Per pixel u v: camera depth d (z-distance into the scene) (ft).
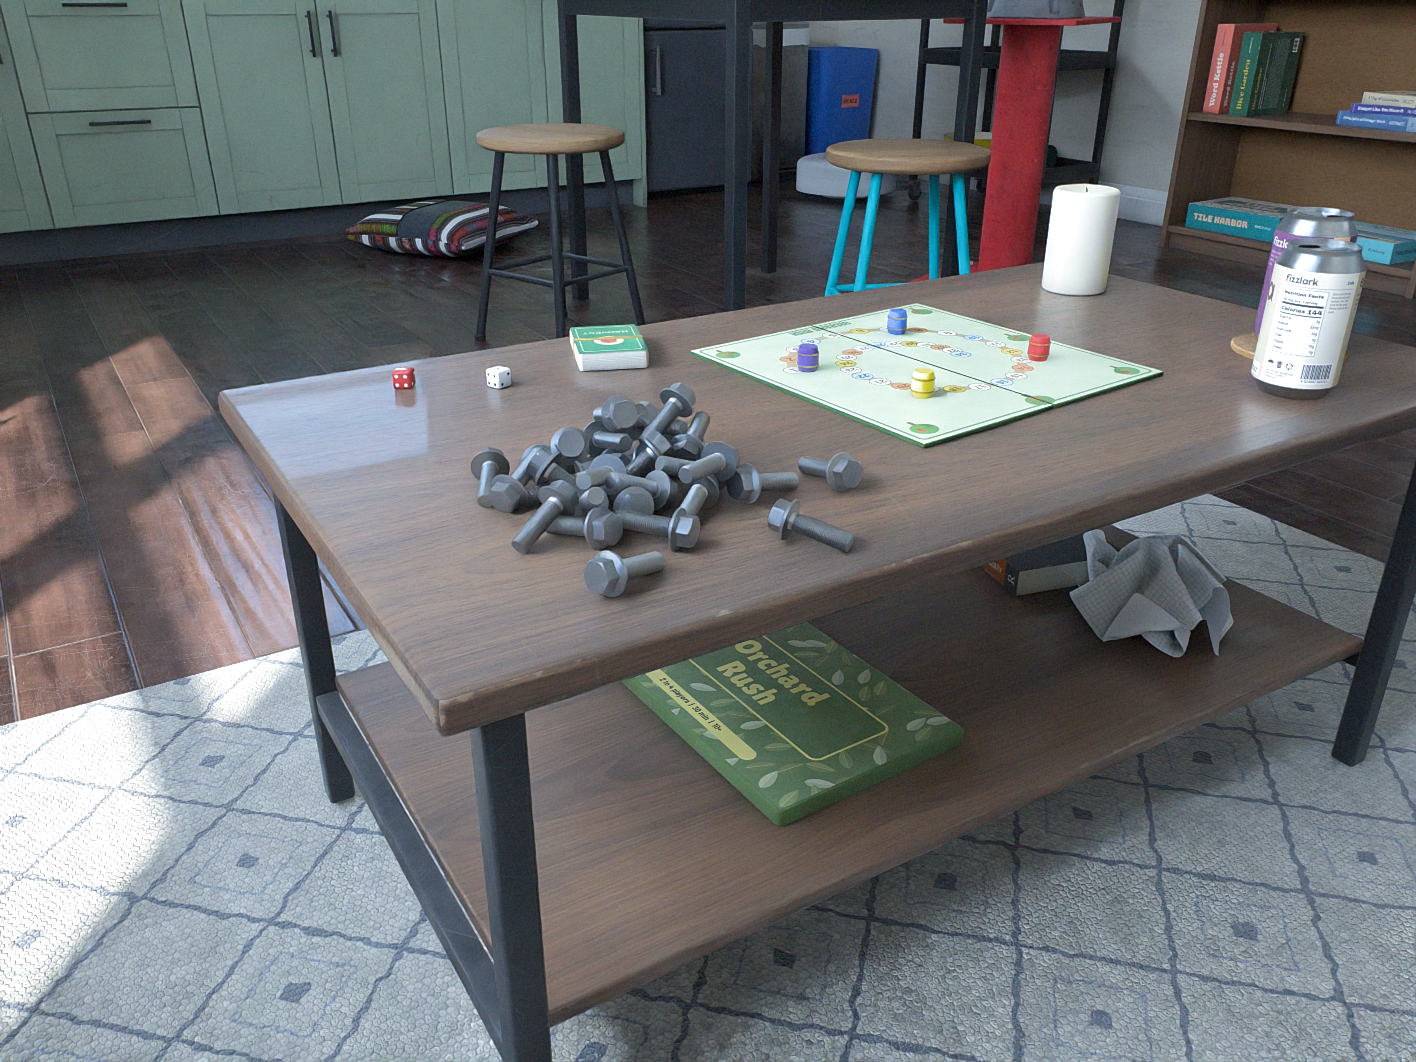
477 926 2.638
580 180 9.467
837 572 2.205
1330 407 3.069
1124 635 3.676
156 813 3.726
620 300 9.866
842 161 7.125
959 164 6.950
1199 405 3.084
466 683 1.853
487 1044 2.915
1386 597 3.671
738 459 2.468
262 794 3.812
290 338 8.784
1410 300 9.854
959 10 7.863
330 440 2.841
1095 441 2.840
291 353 8.428
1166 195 12.786
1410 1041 2.934
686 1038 2.932
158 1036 2.940
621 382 3.260
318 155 11.869
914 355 3.459
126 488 6.167
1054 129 13.922
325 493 2.545
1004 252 9.920
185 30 10.916
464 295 10.014
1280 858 3.541
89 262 11.143
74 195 10.903
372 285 10.338
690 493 2.415
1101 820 3.698
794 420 2.976
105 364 8.171
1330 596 5.056
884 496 2.533
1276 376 3.110
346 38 11.627
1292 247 3.022
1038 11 8.952
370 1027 2.963
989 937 3.243
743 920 2.632
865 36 16.406
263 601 5.041
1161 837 3.626
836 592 2.190
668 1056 2.883
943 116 15.448
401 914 3.321
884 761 3.086
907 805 3.001
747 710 3.302
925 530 2.375
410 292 10.107
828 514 2.447
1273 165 11.606
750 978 3.108
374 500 2.510
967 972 3.129
